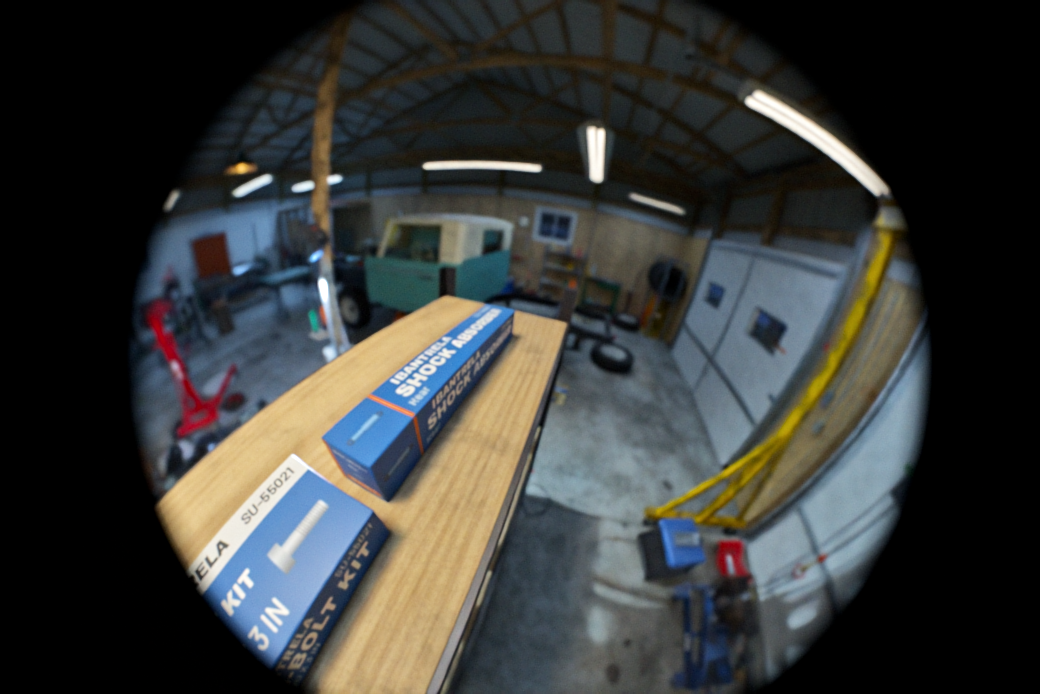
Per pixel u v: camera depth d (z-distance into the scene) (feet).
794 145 4.433
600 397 10.383
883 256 1.342
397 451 0.671
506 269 13.529
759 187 7.586
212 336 8.643
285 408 0.839
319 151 3.143
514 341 1.725
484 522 0.677
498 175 17.675
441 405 0.916
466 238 8.192
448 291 2.331
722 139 7.644
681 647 2.768
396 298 9.635
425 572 0.509
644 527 5.548
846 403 3.155
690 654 2.406
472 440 0.953
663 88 4.497
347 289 10.278
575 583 4.256
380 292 9.683
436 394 0.855
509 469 0.866
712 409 9.306
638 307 19.867
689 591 3.636
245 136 7.463
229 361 7.505
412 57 8.859
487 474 0.832
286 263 19.185
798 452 4.347
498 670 2.534
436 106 15.029
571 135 14.781
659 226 16.651
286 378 7.801
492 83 13.033
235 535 0.282
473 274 9.680
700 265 13.390
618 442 8.261
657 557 4.612
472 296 10.191
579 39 5.694
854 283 3.083
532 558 4.703
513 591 3.996
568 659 2.804
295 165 15.538
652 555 4.665
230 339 8.895
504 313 1.570
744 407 7.065
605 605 3.813
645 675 2.371
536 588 4.106
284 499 0.423
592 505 6.087
